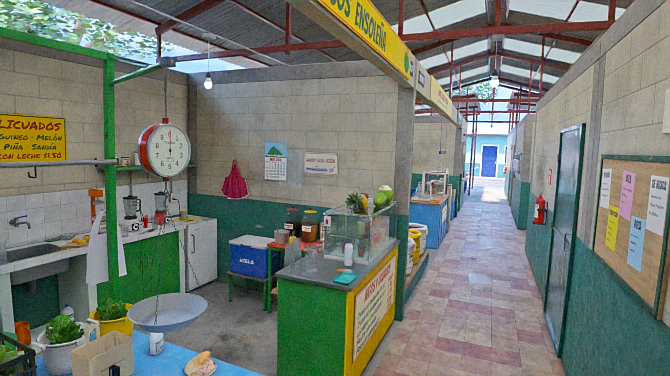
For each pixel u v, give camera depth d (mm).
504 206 12254
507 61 9331
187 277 4293
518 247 6976
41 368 1547
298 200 4223
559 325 3264
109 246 1967
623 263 1891
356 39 2064
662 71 1611
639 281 1670
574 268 3003
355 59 7221
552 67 8100
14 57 2934
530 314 4060
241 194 4480
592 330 2368
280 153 4268
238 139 4495
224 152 4595
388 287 3437
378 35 2381
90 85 3570
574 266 3009
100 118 3695
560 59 7759
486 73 10999
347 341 2479
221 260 4747
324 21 1773
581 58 3235
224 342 3306
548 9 5510
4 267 2540
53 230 3323
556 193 3939
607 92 2431
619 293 1960
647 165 1682
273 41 5569
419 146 10241
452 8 5728
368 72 3782
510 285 4956
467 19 6299
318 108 4037
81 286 3219
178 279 4176
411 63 3402
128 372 1545
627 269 1829
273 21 4931
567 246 3178
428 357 3172
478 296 4557
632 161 1873
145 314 1487
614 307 2014
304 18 5020
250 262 4016
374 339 3135
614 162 2155
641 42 1870
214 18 4493
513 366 3046
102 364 1425
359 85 3831
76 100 3453
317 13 1666
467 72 10363
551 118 4751
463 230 8360
